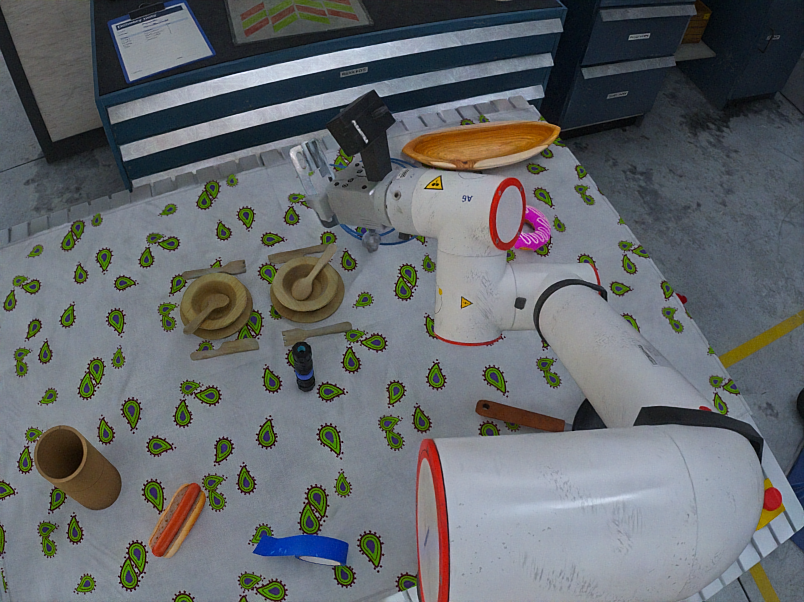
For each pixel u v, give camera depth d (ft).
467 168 4.142
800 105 9.702
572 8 6.825
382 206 2.366
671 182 8.126
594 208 4.199
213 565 2.735
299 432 3.167
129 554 2.712
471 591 0.920
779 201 8.156
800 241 7.736
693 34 8.796
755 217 7.907
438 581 0.955
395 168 2.460
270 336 3.474
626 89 7.786
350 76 5.154
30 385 3.164
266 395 3.271
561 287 2.128
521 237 3.851
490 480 0.993
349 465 3.086
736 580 5.104
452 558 0.920
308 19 4.935
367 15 5.038
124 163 4.880
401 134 4.475
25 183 7.380
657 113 8.993
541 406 3.338
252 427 3.162
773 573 5.127
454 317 2.253
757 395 6.311
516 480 0.994
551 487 0.985
